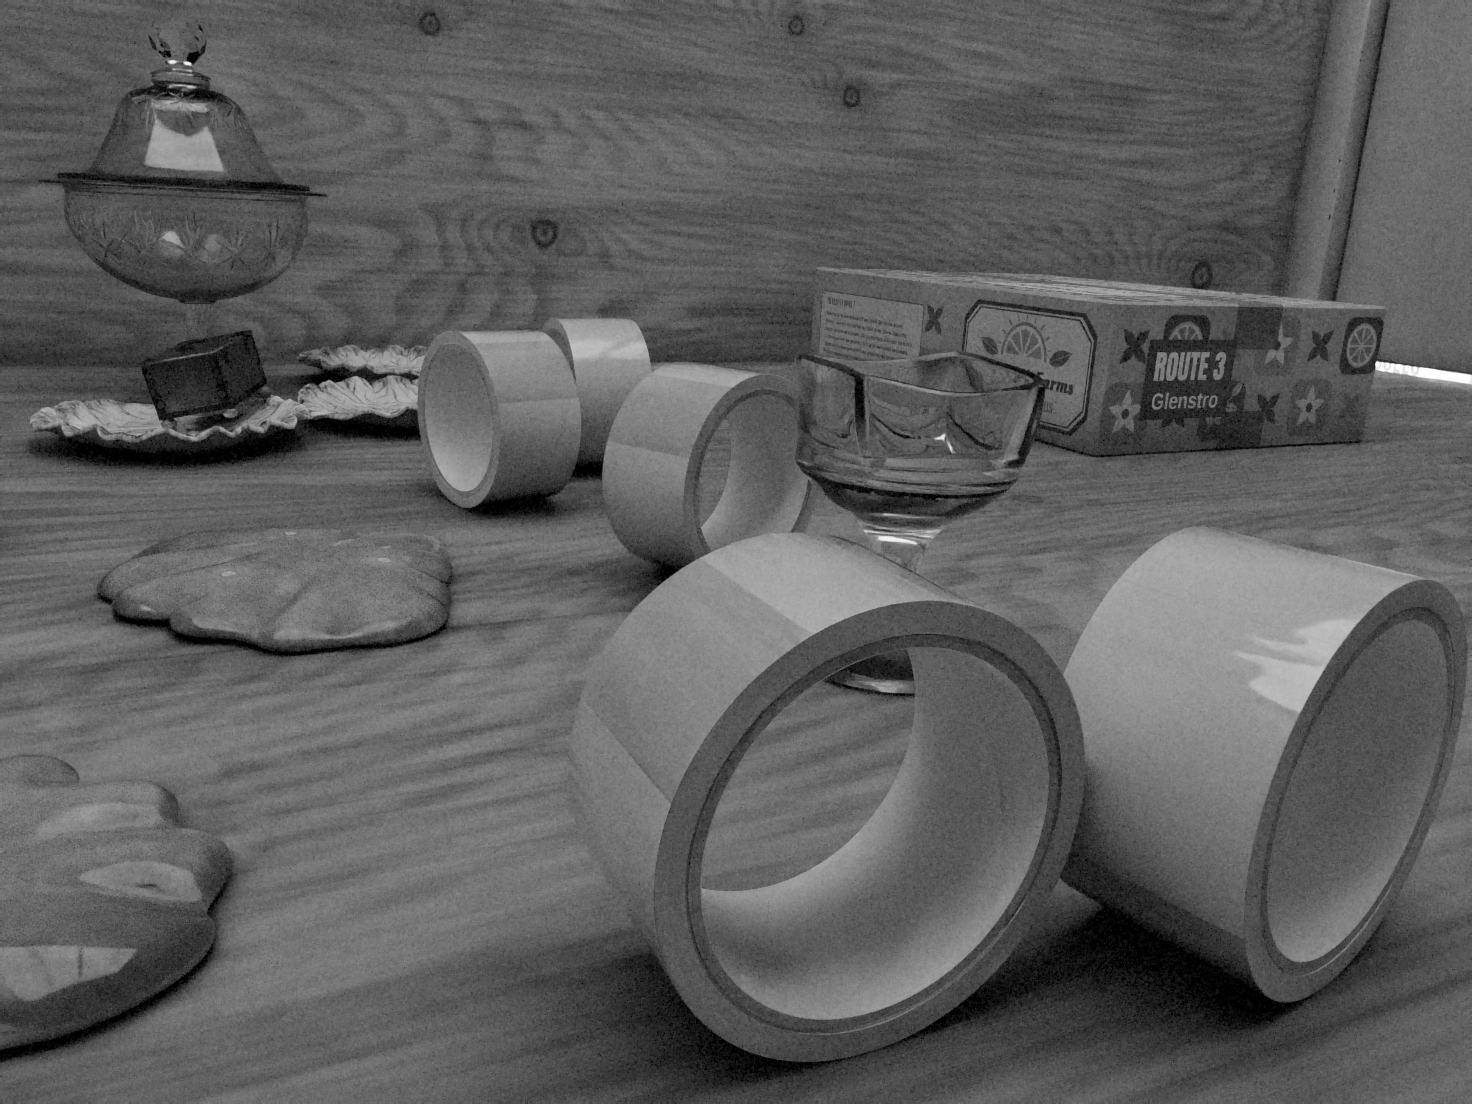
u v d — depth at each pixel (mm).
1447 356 1501
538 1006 239
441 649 429
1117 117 1476
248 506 613
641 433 490
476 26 1132
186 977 243
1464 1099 226
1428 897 296
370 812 312
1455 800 350
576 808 237
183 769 330
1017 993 251
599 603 488
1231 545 255
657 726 207
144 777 324
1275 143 1598
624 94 1209
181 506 606
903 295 1071
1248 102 1559
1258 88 1560
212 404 748
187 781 323
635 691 219
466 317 1201
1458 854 318
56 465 681
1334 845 279
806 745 365
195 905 259
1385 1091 227
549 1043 229
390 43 1104
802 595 212
